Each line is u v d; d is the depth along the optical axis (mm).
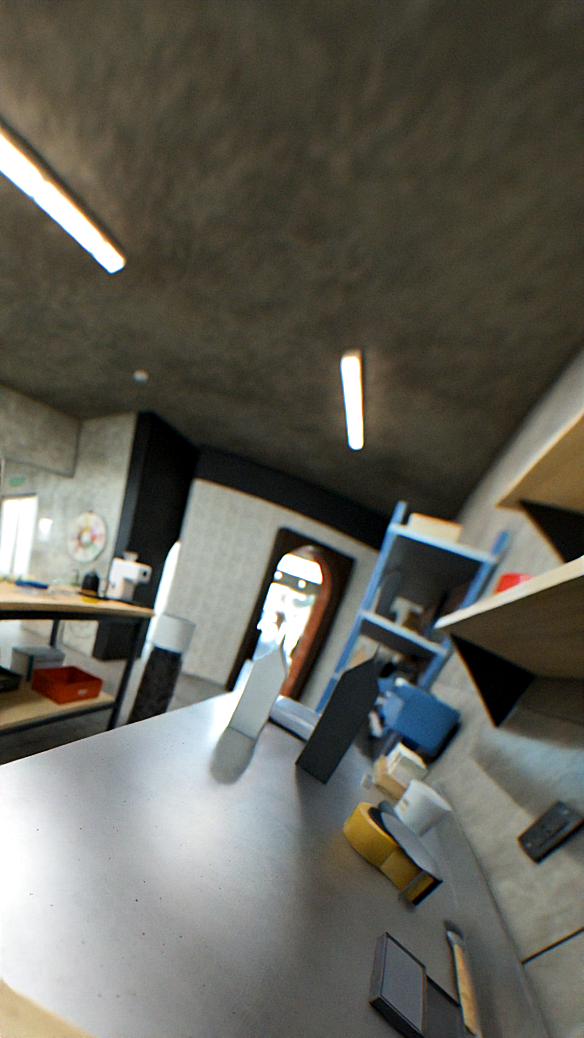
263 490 2605
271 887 309
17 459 2817
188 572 3602
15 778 414
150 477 2719
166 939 259
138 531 3131
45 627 4660
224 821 392
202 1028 198
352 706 433
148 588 3803
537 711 245
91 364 1603
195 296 725
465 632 325
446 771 523
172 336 1070
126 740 526
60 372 1801
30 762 445
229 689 4074
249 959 242
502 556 462
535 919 148
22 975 230
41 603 1387
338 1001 201
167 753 511
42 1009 141
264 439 1918
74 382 1936
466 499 1056
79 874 309
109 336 1221
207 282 624
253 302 639
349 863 347
